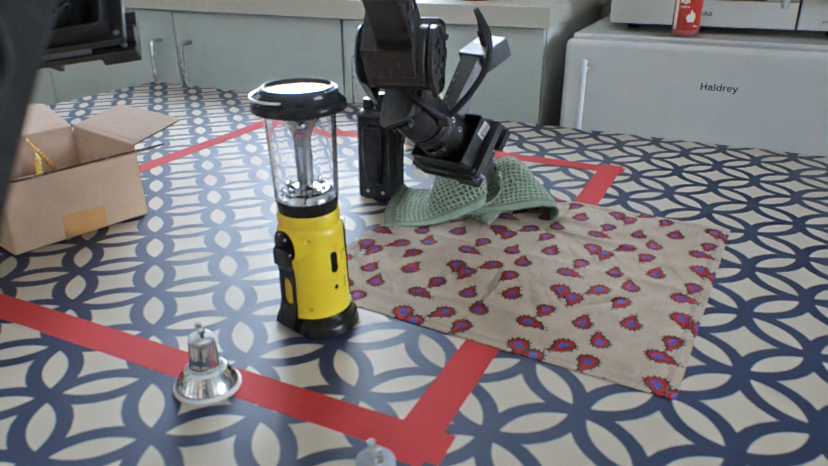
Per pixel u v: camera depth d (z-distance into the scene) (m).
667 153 1.076
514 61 1.333
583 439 0.457
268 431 0.465
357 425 0.471
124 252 0.733
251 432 0.464
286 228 0.545
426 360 0.544
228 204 0.868
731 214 0.835
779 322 0.598
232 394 0.501
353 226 0.800
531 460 0.439
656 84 1.216
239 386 0.509
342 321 0.580
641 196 0.894
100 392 0.505
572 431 0.465
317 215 0.538
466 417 0.479
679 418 0.478
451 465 0.435
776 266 0.701
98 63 1.800
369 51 0.604
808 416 0.480
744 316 0.608
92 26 0.539
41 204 0.732
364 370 0.531
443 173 0.800
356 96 1.468
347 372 0.529
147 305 0.626
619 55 1.224
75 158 0.901
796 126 1.147
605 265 0.702
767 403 0.493
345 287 0.580
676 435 0.461
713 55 1.161
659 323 0.595
